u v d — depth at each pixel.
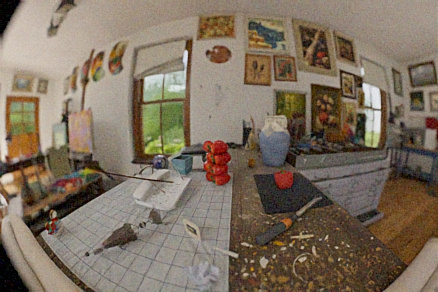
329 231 0.244
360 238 0.186
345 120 1.647
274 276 0.159
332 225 0.261
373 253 0.130
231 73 1.602
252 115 1.670
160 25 1.483
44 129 1.369
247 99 1.645
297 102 1.607
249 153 1.156
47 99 1.364
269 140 0.746
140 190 0.353
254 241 0.254
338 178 0.834
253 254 0.217
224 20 1.470
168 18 1.400
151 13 1.201
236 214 0.360
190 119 1.680
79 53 1.283
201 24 1.480
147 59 1.620
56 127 1.319
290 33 1.503
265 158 0.801
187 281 0.146
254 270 0.177
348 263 0.139
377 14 0.713
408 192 0.967
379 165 0.782
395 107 1.559
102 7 0.710
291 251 0.212
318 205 0.358
